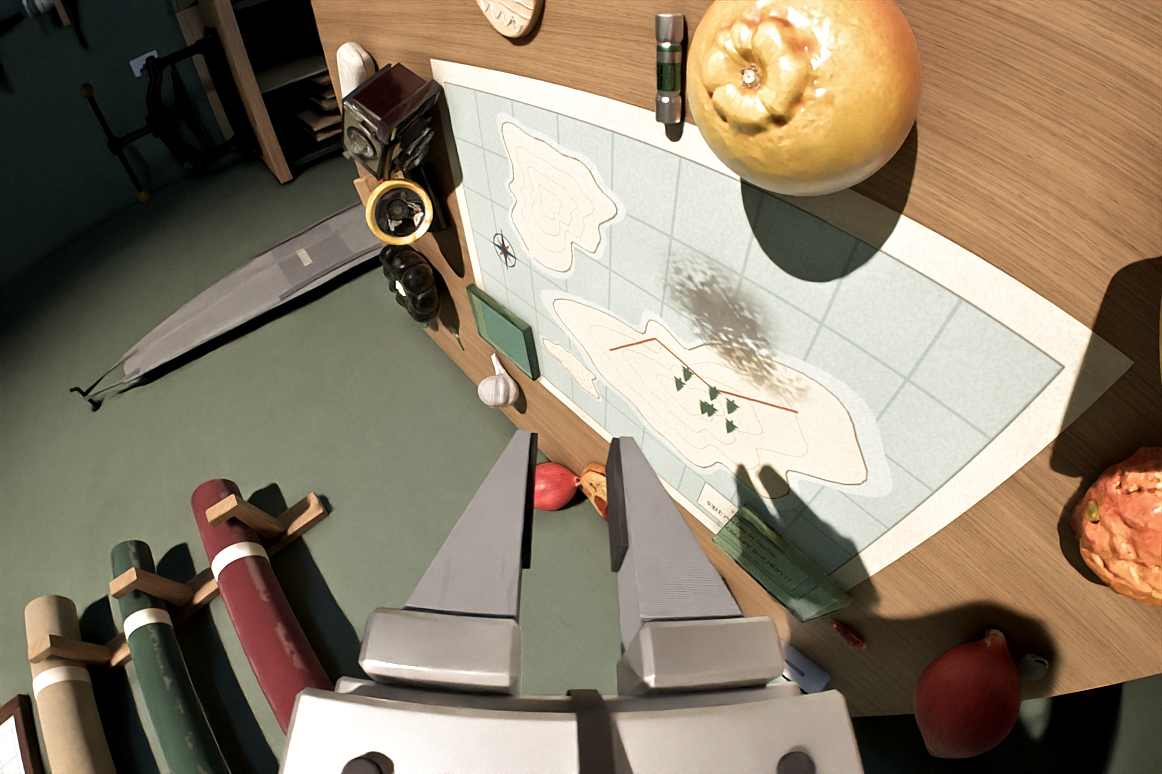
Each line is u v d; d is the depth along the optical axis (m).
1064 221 0.111
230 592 0.478
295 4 1.390
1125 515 0.112
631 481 0.108
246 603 0.472
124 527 0.612
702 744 0.058
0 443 0.687
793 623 0.416
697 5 0.168
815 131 0.111
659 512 0.102
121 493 0.651
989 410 0.169
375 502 0.682
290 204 1.265
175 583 0.520
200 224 1.232
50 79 0.898
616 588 0.614
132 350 0.823
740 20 0.104
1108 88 0.079
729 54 0.109
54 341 0.906
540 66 0.260
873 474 0.244
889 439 0.223
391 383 0.828
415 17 0.320
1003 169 0.120
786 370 0.257
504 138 0.333
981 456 0.182
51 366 0.846
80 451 0.698
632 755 0.056
